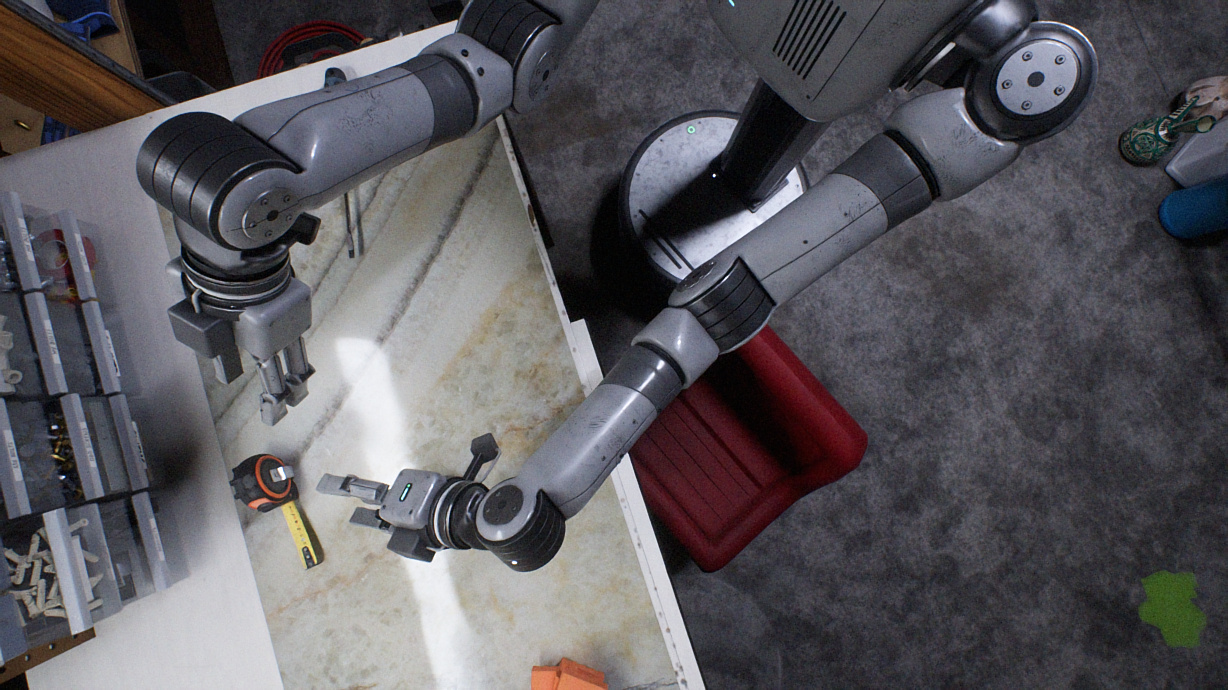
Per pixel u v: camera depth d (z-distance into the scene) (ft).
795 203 1.746
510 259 2.299
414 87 1.341
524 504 1.459
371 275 2.287
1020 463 5.175
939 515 5.123
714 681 4.968
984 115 1.493
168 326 2.261
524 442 2.231
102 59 2.185
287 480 2.156
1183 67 5.552
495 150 2.341
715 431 3.745
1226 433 5.221
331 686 2.138
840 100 1.930
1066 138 5.471
